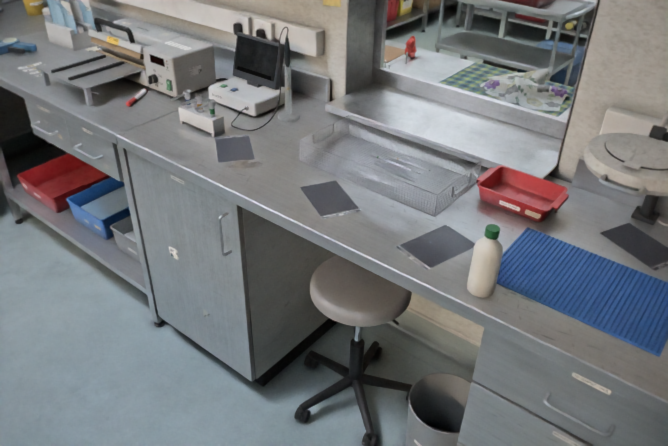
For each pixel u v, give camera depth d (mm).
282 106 2162
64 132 2238
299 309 2221
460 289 1339
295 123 2044
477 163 1685
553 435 1328
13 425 2086
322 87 2183
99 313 2574
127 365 2334
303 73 2212
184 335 2477
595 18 1519
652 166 1057
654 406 1104
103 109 2118
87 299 2647
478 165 1821
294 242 2027
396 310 1827
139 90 2268
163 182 1928
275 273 2006
